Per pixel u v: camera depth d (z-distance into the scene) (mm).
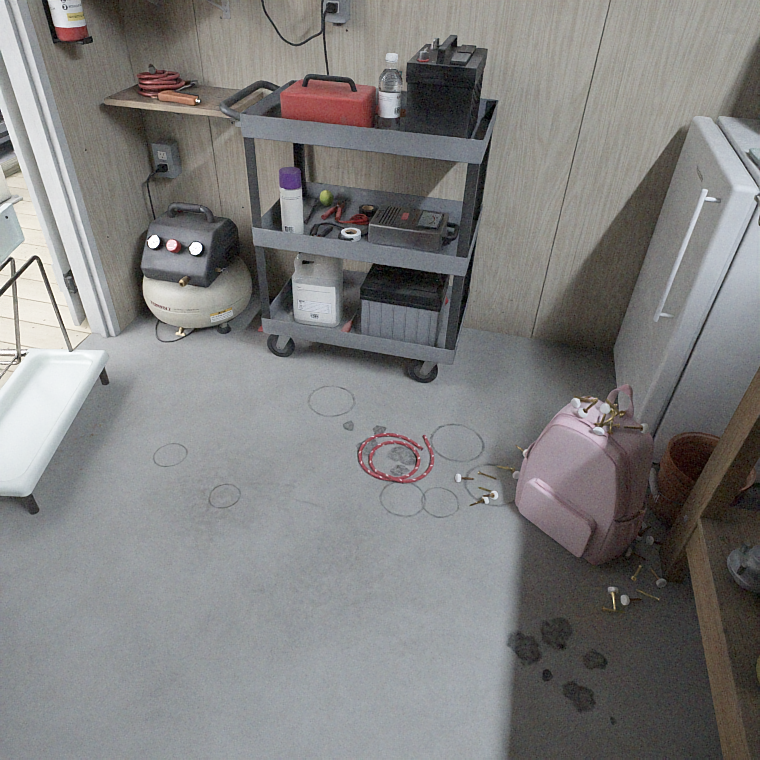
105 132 1955
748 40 1575
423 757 1163
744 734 984
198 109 1792
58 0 1587
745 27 1560
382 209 1910
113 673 1268
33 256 1696
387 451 1797
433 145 1518
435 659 1313
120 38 1945
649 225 1922
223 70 1955
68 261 2128
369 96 1582
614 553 1480
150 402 1933
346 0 1700
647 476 1389
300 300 2013
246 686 1256
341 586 1443
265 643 1328
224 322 2224
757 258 1327
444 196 2029
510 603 1423
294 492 1664
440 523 1597
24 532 1534
